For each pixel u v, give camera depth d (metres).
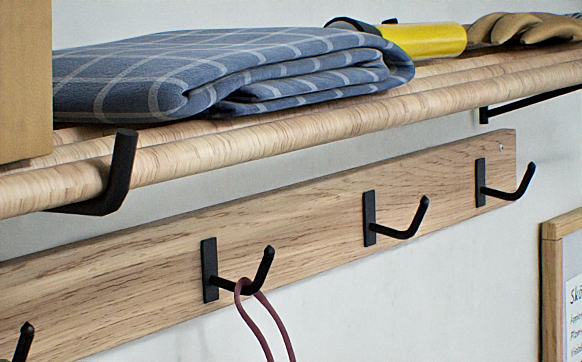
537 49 1.241
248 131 0.753
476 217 1.577
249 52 0.816
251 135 0.751
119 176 0.655
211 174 1.188
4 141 0.653
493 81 0.973
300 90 0.829
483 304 1.607
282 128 0.774
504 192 1.507
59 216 1.046
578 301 1.778
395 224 1.388
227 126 0.810
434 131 1.486
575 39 1.229
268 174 1.254
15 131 0.659
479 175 1.515
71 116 0.793
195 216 1.137
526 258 1.688
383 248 1.374
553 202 1.737
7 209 0.612
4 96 0.650
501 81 0.980
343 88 0.874
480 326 1.606
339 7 1.324
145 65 0.799
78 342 1.037
